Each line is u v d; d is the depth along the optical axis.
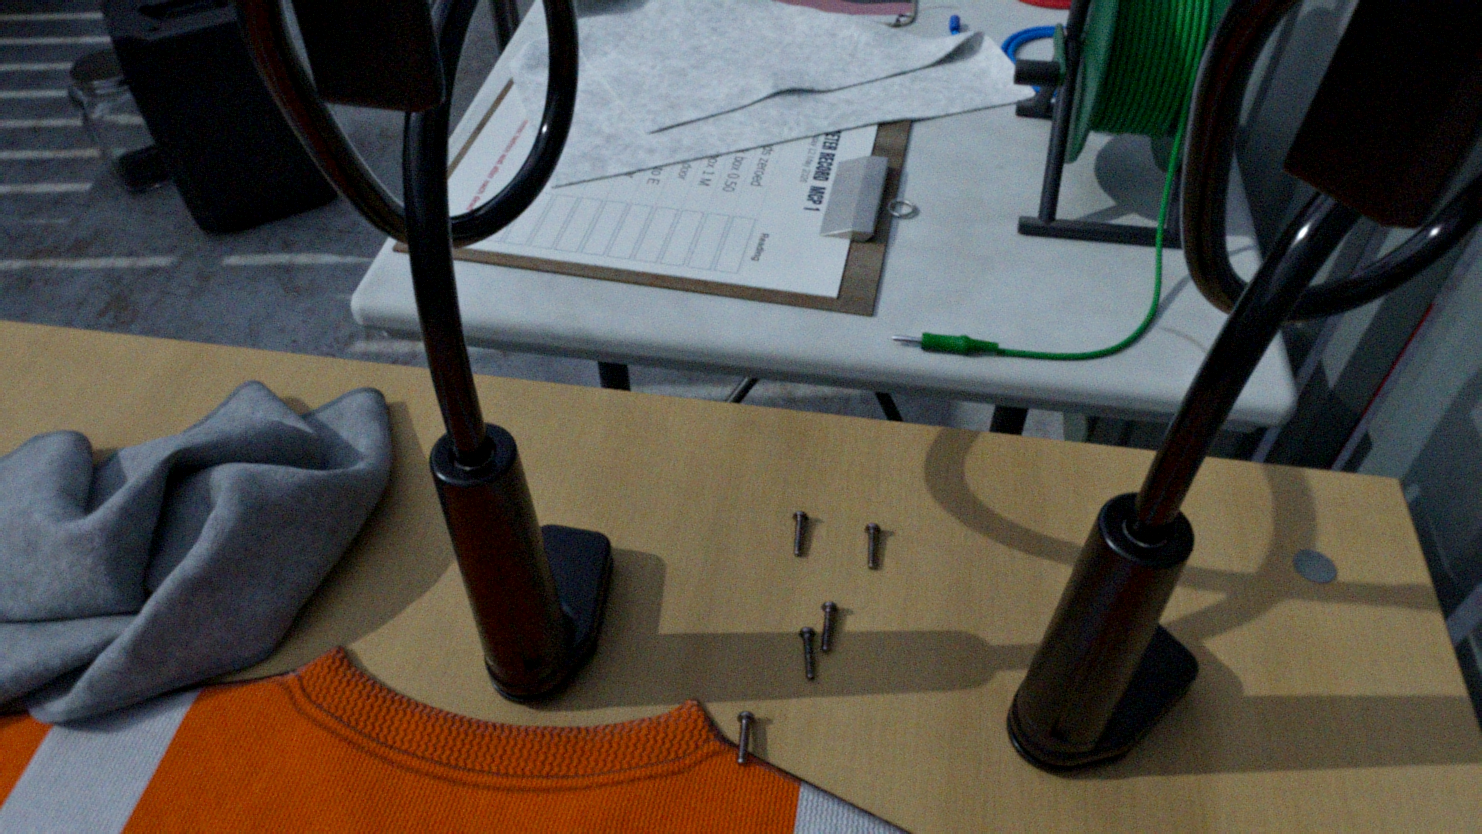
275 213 1.961
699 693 0.433
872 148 0.794
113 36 1.669
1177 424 0.283
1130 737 0.396
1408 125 0.171
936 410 1.627
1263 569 0.468
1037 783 0.405
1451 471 0.486
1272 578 0.465
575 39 0.401
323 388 0.554
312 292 1.840
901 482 0.505
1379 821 0.393
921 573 0.470
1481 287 0.513
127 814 0.398
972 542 0.481
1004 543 0.480
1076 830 0.393
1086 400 0.643
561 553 0.457
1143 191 0.757
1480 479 0.463
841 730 0.421
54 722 0.413
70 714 0.412
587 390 0.550
